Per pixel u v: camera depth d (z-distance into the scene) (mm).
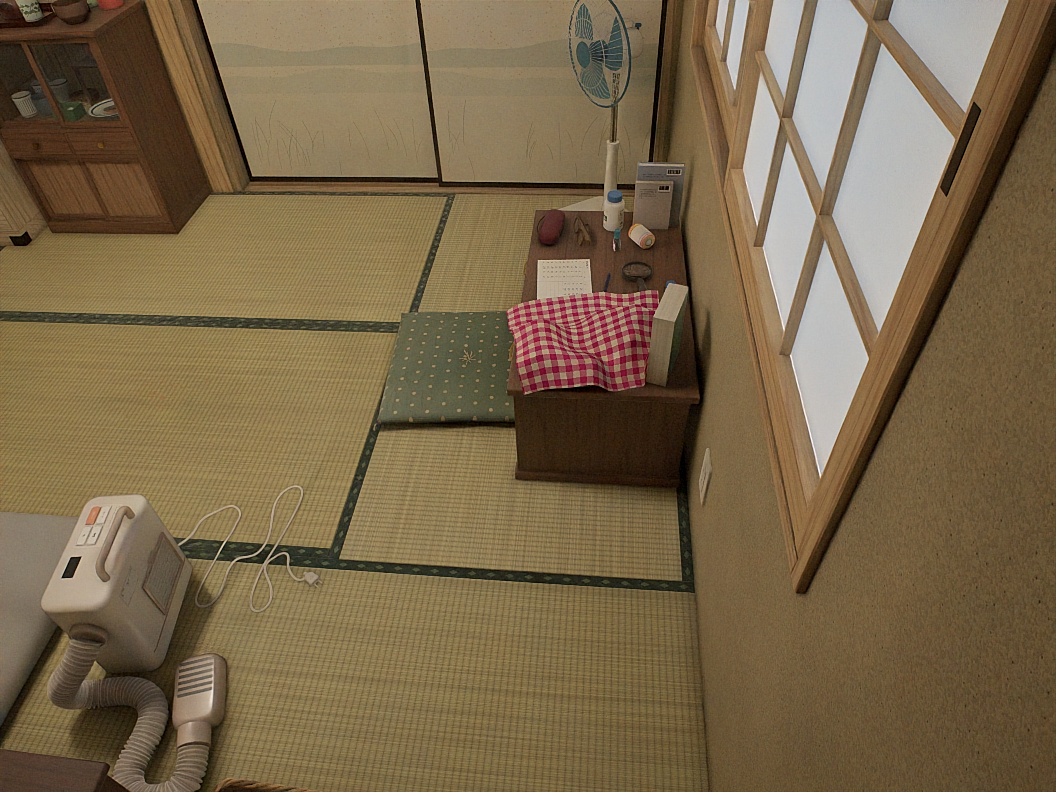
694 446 1751
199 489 1898
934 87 561
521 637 1572
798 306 927
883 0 666
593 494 1842
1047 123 402
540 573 1683
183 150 2827
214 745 1425
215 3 2578
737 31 1625
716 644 1349
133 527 1465
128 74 2463
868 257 715
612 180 2600
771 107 1149
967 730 460
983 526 456
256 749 1418
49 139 2566
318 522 1810
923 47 601
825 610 752
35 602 1592
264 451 1987
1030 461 409
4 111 2576
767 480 1024
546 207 2858
